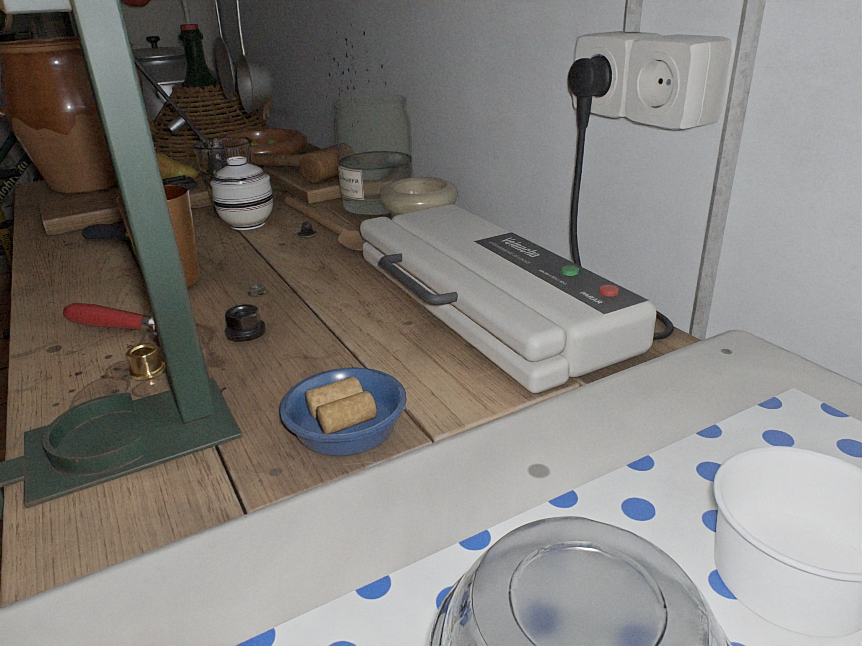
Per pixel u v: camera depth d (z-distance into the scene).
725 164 0.570
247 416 0.553
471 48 0.884
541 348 0.534
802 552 0.333
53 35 2.037
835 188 0.508
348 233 0.920
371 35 1.136
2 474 0.491
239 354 0.647
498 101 0.862
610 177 0.718
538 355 0.536
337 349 0.648
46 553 0.425
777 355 0.517
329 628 0.312
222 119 1.483
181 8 1.904
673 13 0.594
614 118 0.690
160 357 0.647
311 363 0.626
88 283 0.821
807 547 0.335
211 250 0.908
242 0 1.748
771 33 0.520
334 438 0.478
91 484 0.480
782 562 0.284
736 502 0.351
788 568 0.283
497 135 0.884
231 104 1.509
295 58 1.504
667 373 0.500
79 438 0.527
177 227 0.745
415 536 0.364
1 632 0.320
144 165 0.446
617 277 0.750
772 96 0.533
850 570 0.322
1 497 0.487
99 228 0.948
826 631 0.294
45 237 0.985
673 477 0.395
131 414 0.555
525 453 0.423
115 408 0.556
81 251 0.925
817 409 0.449
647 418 0.451
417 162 1.109
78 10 0.394
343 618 0.316
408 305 0.728
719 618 0.308
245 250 0.903
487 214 0.958
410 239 0.742
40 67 1.079
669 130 0.632
